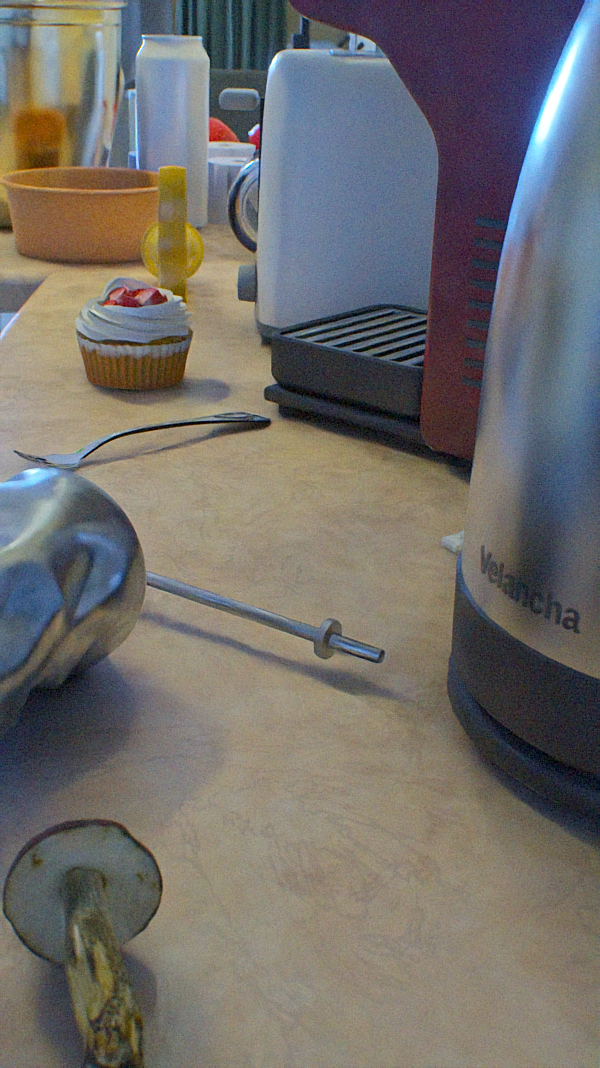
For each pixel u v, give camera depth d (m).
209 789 0.359
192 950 0.298
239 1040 0.273
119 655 0.430
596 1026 0.280
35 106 1.124
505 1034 0.277
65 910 0.279
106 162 1.221
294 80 0.749
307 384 0.664
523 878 0.327
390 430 0.635
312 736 0.387
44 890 0.287
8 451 0.614
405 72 0.561
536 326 0.325
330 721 0.395
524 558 0.341
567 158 0.314
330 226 0.769
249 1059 0.268
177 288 0.851
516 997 0.287
